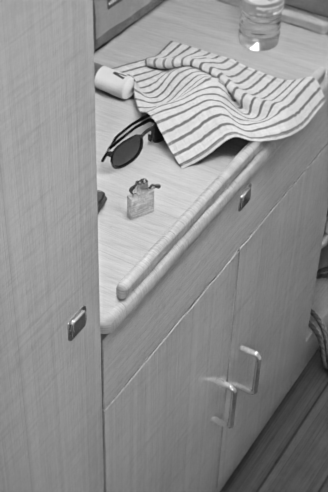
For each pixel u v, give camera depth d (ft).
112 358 4.331
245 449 7.042
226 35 5.608
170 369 4.989
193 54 5.419
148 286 4.292
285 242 5.843
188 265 4.685
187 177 4.750
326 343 7.435
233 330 5.619
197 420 5.661
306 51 5.517
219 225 4.836
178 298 4.730
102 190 4.670
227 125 4.767
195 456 5.880
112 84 5.104
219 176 4.649
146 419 4.960
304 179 5.711
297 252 6.127
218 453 6.269
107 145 4.903
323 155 5.852
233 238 5.070
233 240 5.081
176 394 5.201
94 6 5.220
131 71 5.332
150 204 4.539
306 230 6.118
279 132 4.913
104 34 5.399
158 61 5.302
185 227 4.441
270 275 5.830
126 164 4.786
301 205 5.844
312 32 5.652
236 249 5.168
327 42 5.585
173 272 4.560
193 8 5.797
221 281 5.153
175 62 5.238
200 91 4.934
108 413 4.518
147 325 4.529
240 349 5.842
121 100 5.161
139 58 5.430
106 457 4.692
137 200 4.482
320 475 6.986
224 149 4.904
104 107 5.116
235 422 6.339
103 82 5.123
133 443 4.928
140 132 4.981
